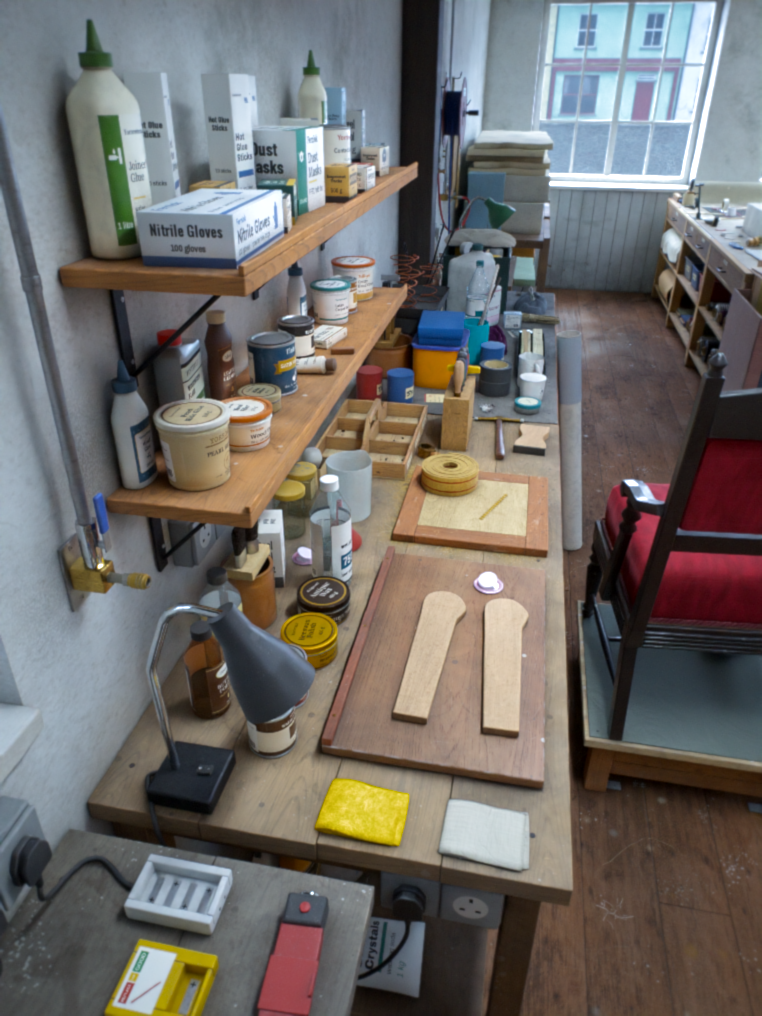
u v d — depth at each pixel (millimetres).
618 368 5324
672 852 1968
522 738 1160
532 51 6474
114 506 1054
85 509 932
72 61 883
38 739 956
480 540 1663
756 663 2271
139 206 922
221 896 931
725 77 6292
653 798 2117
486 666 1280
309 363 1489
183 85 1157
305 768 1136
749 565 1808
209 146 1146
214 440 1041
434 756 1129
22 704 916
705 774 2038
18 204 754
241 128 1143
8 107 785
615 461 4009
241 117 1138
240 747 1171
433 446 2073
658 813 2073
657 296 7062
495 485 1892
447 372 2508
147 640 1231
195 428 1012
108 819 1092
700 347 5114
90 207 897
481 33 5844
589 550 3242
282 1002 818
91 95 838
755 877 1907
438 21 2740
